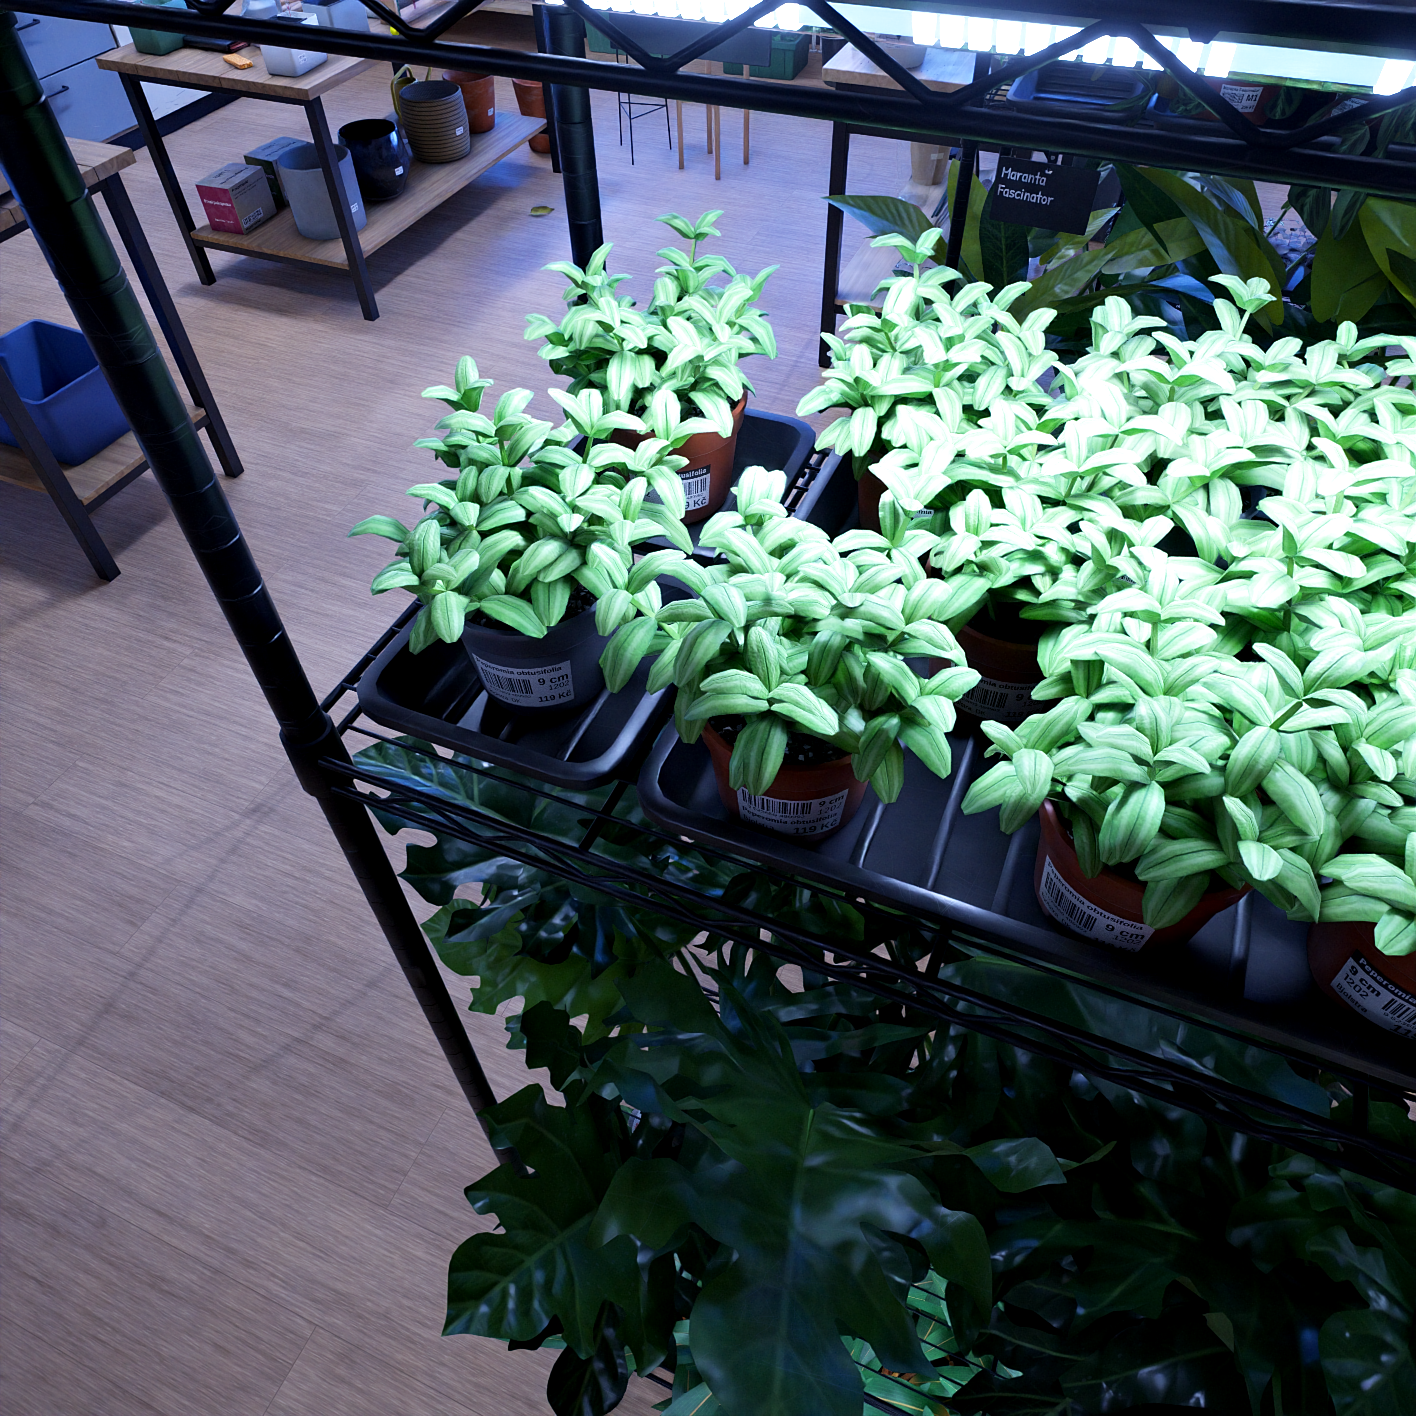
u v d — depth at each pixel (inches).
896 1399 48.80
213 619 106.03
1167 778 12.46
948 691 13.71
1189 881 13.10
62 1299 64.97
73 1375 62.25
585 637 17.75
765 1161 22.24
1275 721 12.44
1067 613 15.78
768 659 13.48
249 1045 75.76
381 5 8.59
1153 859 12.83
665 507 17.86
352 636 103.96
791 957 17.17
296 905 83.49
